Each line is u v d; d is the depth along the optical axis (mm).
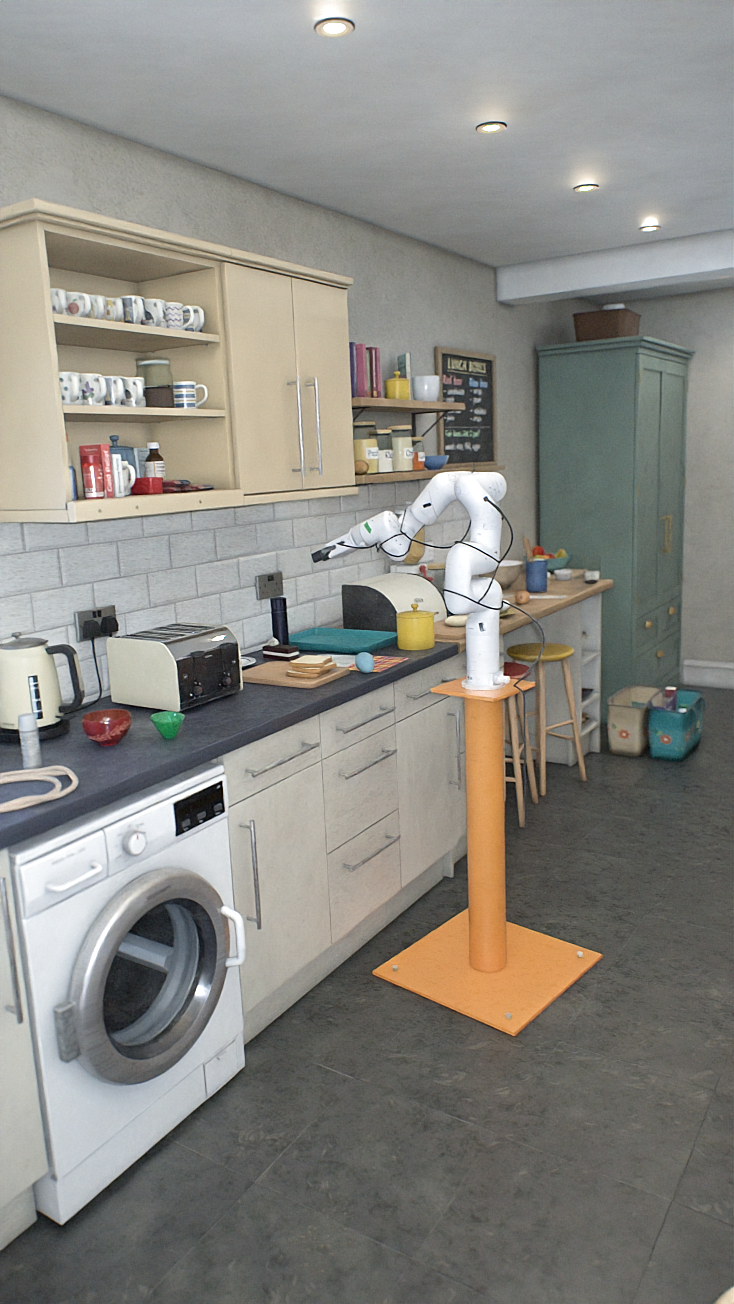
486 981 2757
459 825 3450
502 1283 1764
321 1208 1961
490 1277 1778
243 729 2300
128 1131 2068
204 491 2540
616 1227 1880
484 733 2654
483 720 2646
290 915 2545
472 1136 2149
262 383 2683
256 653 3223
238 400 2600
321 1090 2329
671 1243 1836
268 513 3272
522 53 2180
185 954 2240
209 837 2220
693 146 2913
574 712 4366
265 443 2714
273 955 2492
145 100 2358
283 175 3020
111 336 2352
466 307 4431
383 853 2950
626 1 1950
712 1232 1858
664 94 2473
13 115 2319
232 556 3130
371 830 2877
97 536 2632
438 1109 2243
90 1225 1944
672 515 5661
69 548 2557
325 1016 2640
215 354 2567
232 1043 2355
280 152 2796
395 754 2968
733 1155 2056
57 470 2149
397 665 2937
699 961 2836
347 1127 2196
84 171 2513
